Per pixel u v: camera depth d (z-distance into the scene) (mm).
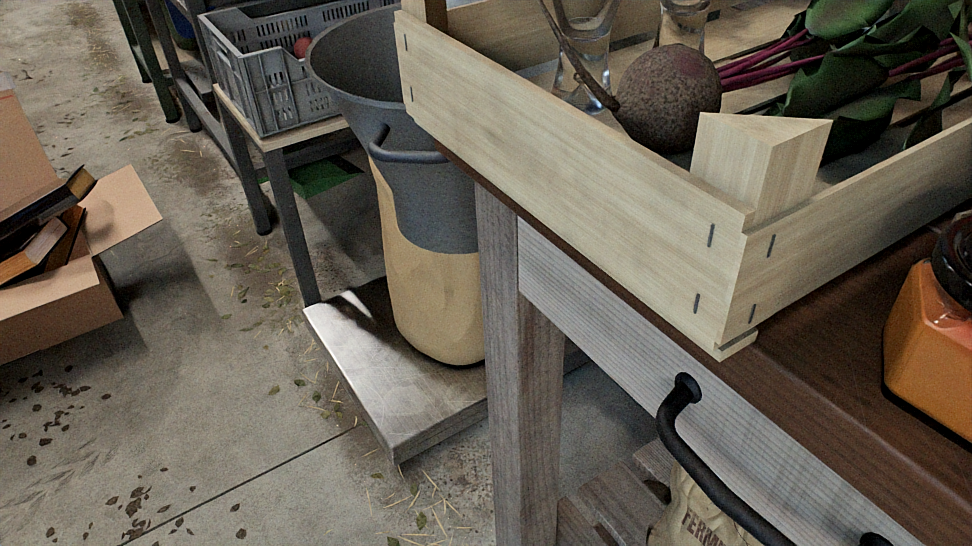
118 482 1260
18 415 1395
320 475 1255
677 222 286
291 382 1437
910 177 312
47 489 1254
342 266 1741
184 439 1332
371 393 1301
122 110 2520
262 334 1555
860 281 346
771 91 498
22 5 3583
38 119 2487
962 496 251
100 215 1611
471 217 777
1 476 1280
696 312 298
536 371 662
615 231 327
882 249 340
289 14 1525
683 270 295
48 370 1492
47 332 1523
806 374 299
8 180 1613
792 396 302
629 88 402
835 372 299
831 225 292
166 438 1335
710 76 400
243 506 1211
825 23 455
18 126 1569
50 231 1462
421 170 707
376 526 1171
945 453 265
